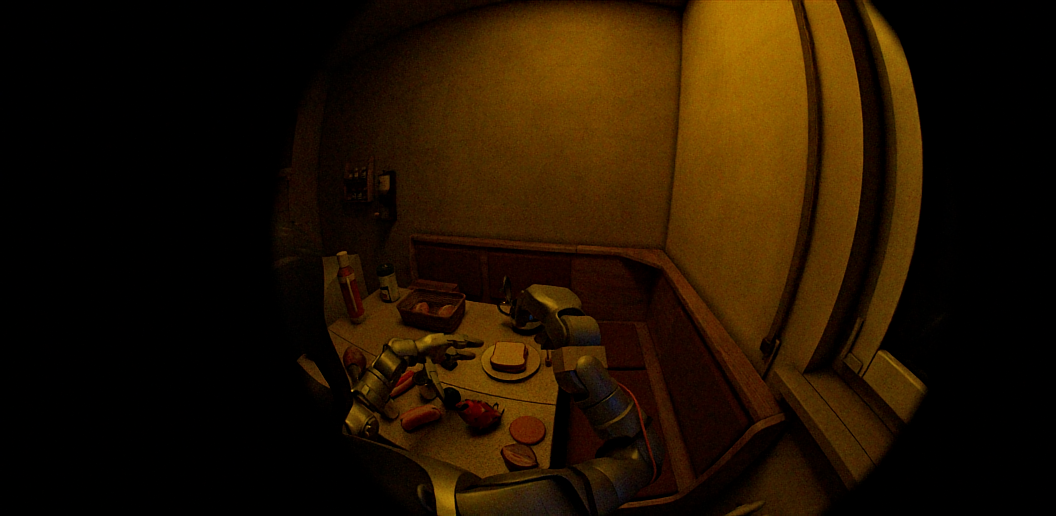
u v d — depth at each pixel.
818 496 0.160
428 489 0.065
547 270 1.448
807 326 0.408
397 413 0.346
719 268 0.858
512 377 0.615
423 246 1.356
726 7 0.650
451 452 0.326
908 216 0.215
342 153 1.144
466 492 0.082
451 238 1.372
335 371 0.054
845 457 0.149
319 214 1.218
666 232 1.547
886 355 0.225
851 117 0.283
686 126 1.241
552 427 0.484
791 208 0.499
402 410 0.371
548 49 1.202
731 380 0.530
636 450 0.224
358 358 0.411
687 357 0.812
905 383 0.148
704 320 0.780
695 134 1.119
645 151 1.415
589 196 1.458
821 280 0.389
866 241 0.318
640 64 1.273
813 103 0.362
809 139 0.397
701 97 1.024
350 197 1.200
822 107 0.357
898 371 0.178
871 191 0.292
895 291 0.238
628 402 0.270
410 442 0.294
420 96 1.171
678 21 1.193
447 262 1.385
